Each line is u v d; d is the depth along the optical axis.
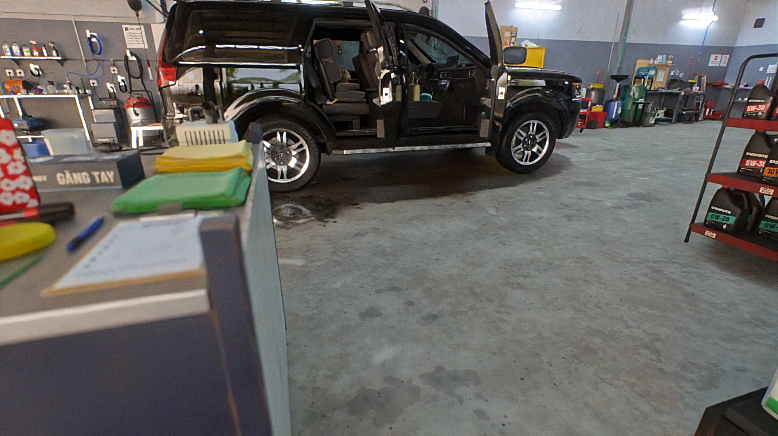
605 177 4.367
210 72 3.181
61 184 0.769
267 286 0.808
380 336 1.643
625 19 9.010
